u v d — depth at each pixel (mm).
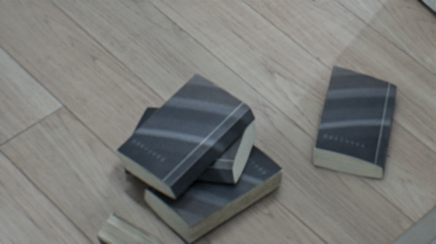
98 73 2032
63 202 1846
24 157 1897
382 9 2204
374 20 2183
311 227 1858
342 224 1867
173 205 1807
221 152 1824
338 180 1925
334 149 1912
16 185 1859
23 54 2045
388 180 1935
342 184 1921
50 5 2131
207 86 1876
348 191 1912
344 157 1912
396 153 1975
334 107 1972
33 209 1832
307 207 1883
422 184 1936
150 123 1843
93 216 1833
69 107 1975
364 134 1944
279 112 2011
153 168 1782
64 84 2008
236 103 1850
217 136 1814
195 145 1804
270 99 2029
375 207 1896
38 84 2003
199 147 1803
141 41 2092
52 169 1886
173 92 2019
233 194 1825
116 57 2061
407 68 2109
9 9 2114
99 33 2096
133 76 2035
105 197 1860
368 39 2148
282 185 1908
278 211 1873
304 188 1908
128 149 1813
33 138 1925
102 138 1938
